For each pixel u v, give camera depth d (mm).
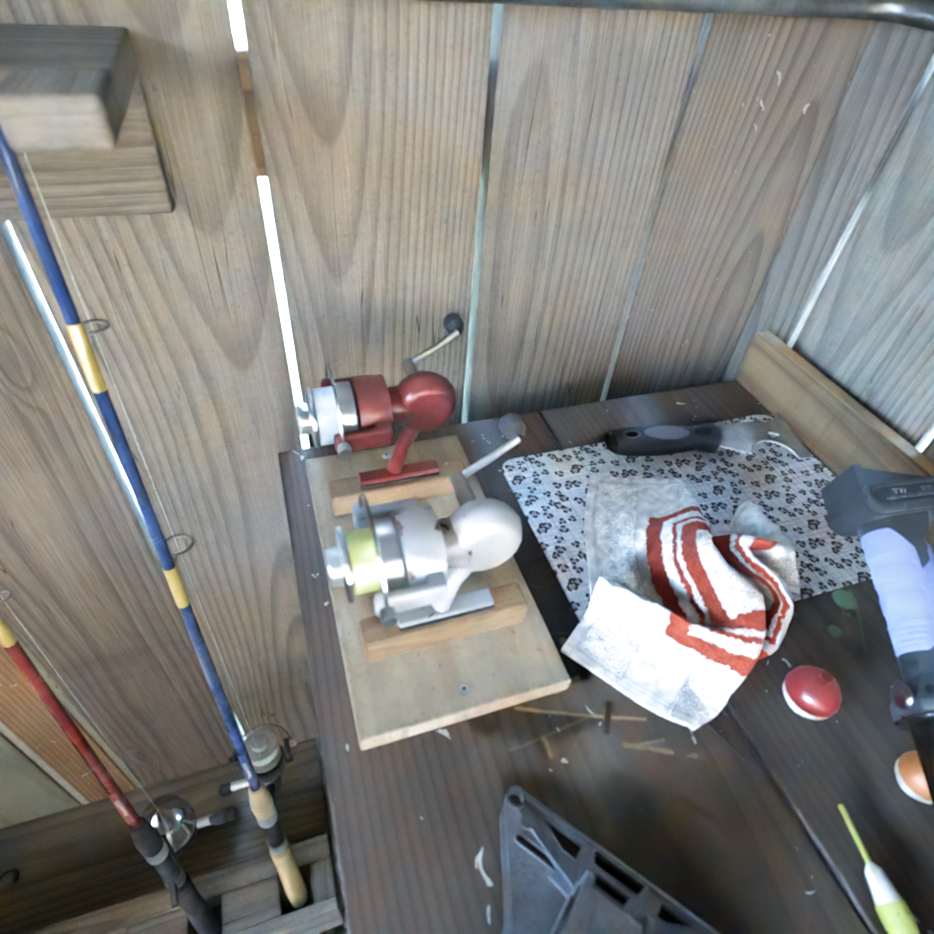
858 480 455
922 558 431
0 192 419
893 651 490
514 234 585
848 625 505
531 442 647
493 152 526
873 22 555
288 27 422
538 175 553
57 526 648
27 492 608
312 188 499
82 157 420
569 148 545
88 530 665
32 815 1043
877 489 448
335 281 560
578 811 388
